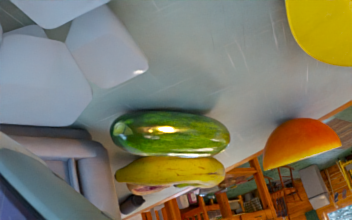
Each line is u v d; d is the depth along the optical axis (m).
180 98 0.216
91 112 0.201
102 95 0.187
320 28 0.146
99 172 0.199
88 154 0.200
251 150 0.383
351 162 6.474
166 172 0.285
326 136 0.278
